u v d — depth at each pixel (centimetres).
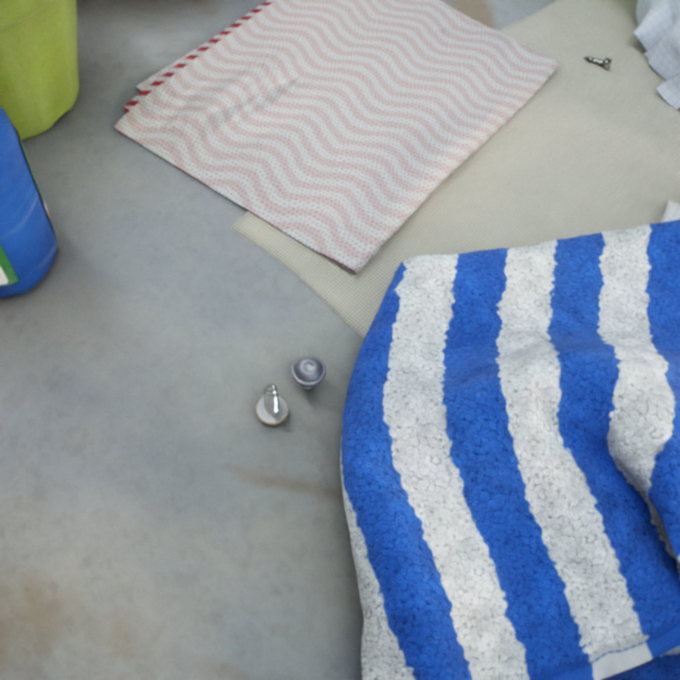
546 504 26.3
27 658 25.6
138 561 27.8
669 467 24.9
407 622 24.1
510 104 40.2
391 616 24.4
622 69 43.6
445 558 25.6
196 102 39.2
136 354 32.1
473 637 24.4
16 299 33.1
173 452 30.1
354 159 37.6
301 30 42.6
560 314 32.7
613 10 46.8
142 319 33.0
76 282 33.8
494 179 38.1
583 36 44.9
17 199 29.1
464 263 33.0
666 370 27.9
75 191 36.4
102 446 30.0
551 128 40.4
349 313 33.6
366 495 26.6
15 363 31.6
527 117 40.6
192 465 29.8
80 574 27.4
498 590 25.4
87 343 32.3
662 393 26.0
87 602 26.9
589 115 41.2
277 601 27.4
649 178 39.1
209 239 35.3
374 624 24.8
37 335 32.3
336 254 34.5
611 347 28.5
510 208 37.2
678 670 24.7
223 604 27.2
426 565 25.1
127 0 44.3
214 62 40.9
